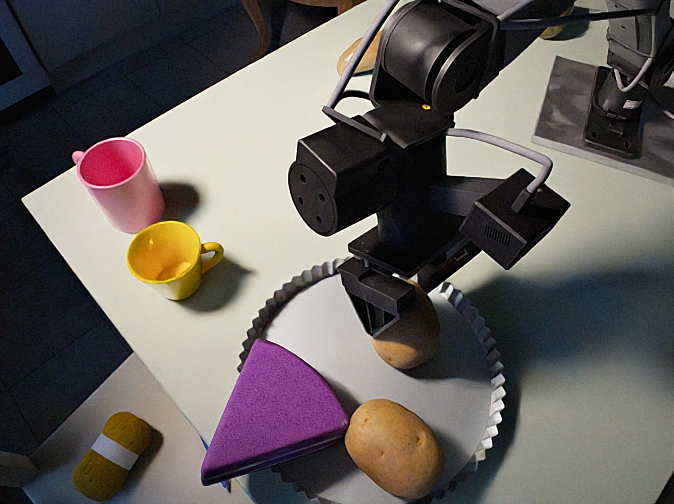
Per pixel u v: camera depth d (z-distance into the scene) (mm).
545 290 583
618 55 613
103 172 611
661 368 529
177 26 2094
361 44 301
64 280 1450
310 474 473
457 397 513
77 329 1364
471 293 581
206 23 2155
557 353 540
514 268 599
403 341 481
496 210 331
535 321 561
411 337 481
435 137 374
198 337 551
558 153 703
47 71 1812
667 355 537
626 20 505
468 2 347
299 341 547
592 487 465
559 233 627
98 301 576
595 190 666
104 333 1358
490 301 575
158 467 749
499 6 307
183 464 752
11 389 1269
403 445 419
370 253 424
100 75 1967
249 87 781
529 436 492
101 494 680
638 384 520
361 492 464
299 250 614
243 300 577
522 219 331
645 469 473
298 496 463
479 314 566
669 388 517
